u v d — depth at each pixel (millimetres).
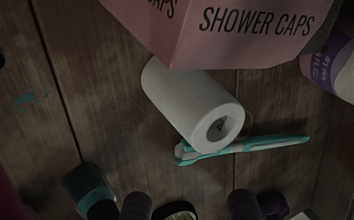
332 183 577
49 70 293
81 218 395
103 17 291
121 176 391
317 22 229
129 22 219
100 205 330
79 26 285
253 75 408
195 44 193
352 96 390
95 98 326
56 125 321
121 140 366
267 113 455
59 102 311
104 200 335
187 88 300
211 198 493
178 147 407
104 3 240
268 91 434
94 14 286
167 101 308
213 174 467
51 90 302
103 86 324
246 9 197
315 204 634
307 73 429
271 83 429
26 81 288
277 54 227
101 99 330
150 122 371
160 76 318
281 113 469
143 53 326
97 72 314
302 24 224
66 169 352
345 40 379
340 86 396
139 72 334
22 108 298
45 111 309
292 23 219
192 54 196
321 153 573
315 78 420
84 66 305
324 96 495
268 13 206
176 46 189
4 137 304
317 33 357
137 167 396
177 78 309
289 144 482
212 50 201
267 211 533
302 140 492
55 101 309
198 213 497
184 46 191
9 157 316
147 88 329
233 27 199
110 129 352
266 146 459
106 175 380
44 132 319
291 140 479
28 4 260
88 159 358
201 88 297
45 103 305
